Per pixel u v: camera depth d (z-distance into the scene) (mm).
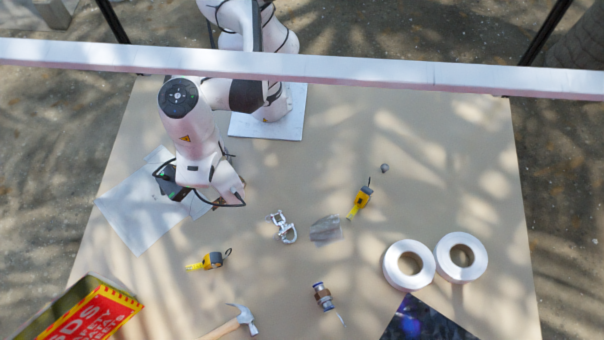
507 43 2841
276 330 1321
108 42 2959
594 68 2461
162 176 856
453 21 2942
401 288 1334
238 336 1317
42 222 2384
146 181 1559
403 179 1533
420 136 1608
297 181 1543
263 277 1394
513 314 1320
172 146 1624
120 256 1441
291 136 1613
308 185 1534
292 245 1439
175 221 1487
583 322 2065
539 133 2532
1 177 2518
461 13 2972
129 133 1656
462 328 1306
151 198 1529
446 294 1352
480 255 1350
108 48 581
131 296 1340
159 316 1351
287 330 1320
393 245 1373
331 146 1602
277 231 1462
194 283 1393
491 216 1461
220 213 1498
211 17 898
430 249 1417
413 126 1629
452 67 548
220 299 1368
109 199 1532
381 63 554
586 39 2412
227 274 1402
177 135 739
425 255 1355
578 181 2389
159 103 709
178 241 1458
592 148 2477
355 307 1344
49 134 2640
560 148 2484
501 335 1294
